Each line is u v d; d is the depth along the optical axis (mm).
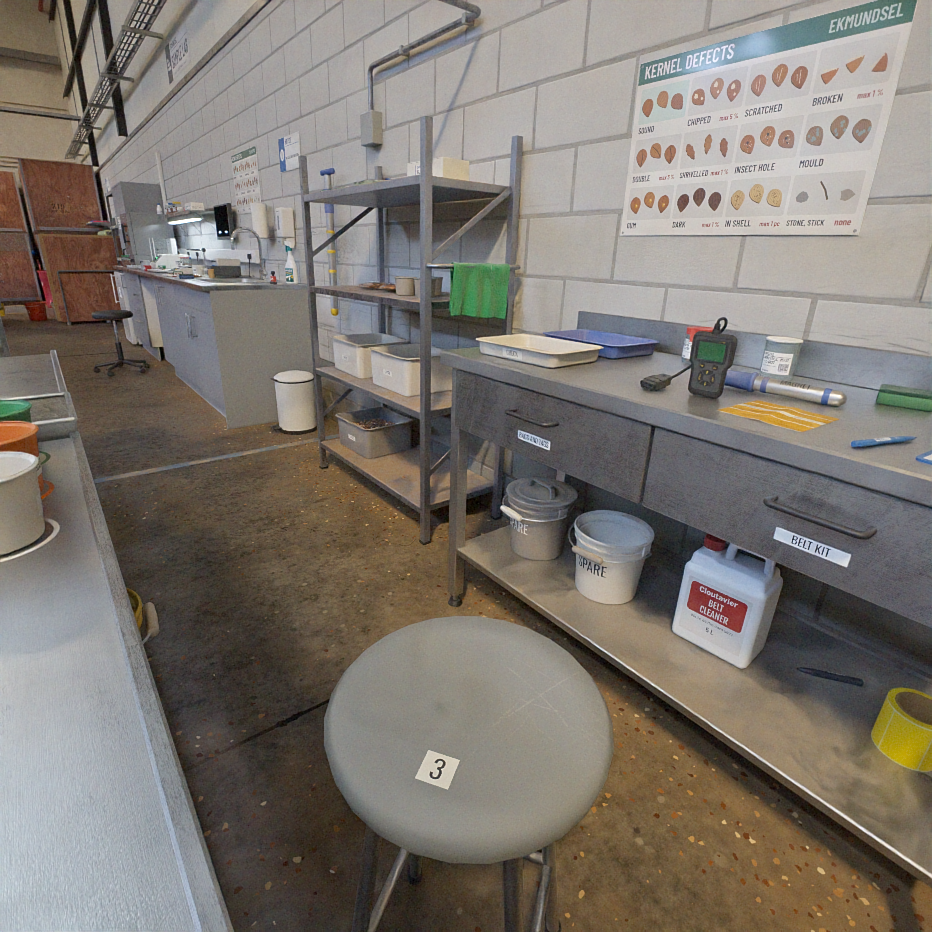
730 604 1217
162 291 4367
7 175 11678
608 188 1674
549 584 1552
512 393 1322
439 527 2330
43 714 300
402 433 2708
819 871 1033
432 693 631
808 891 999
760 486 884
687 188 1474
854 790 956
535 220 1937
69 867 225
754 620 1185
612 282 1735
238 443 3263
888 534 752
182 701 1389
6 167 12591
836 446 806
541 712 607
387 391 2286
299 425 3432
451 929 930
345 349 2556
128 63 6099
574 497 1637
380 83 2515
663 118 1486
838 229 1218
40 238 7608
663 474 1027
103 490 2579
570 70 1692
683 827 1113
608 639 1333
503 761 545
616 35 1547
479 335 2317
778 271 1340
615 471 1118
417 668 666
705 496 967
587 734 579
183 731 1302
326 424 3673
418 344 2517
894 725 1007
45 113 8519
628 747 1298
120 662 341
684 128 1446
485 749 559
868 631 1341
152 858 230
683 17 1390
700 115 1406
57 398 863
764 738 1062
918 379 1130
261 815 1112
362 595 1850
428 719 595
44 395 849
